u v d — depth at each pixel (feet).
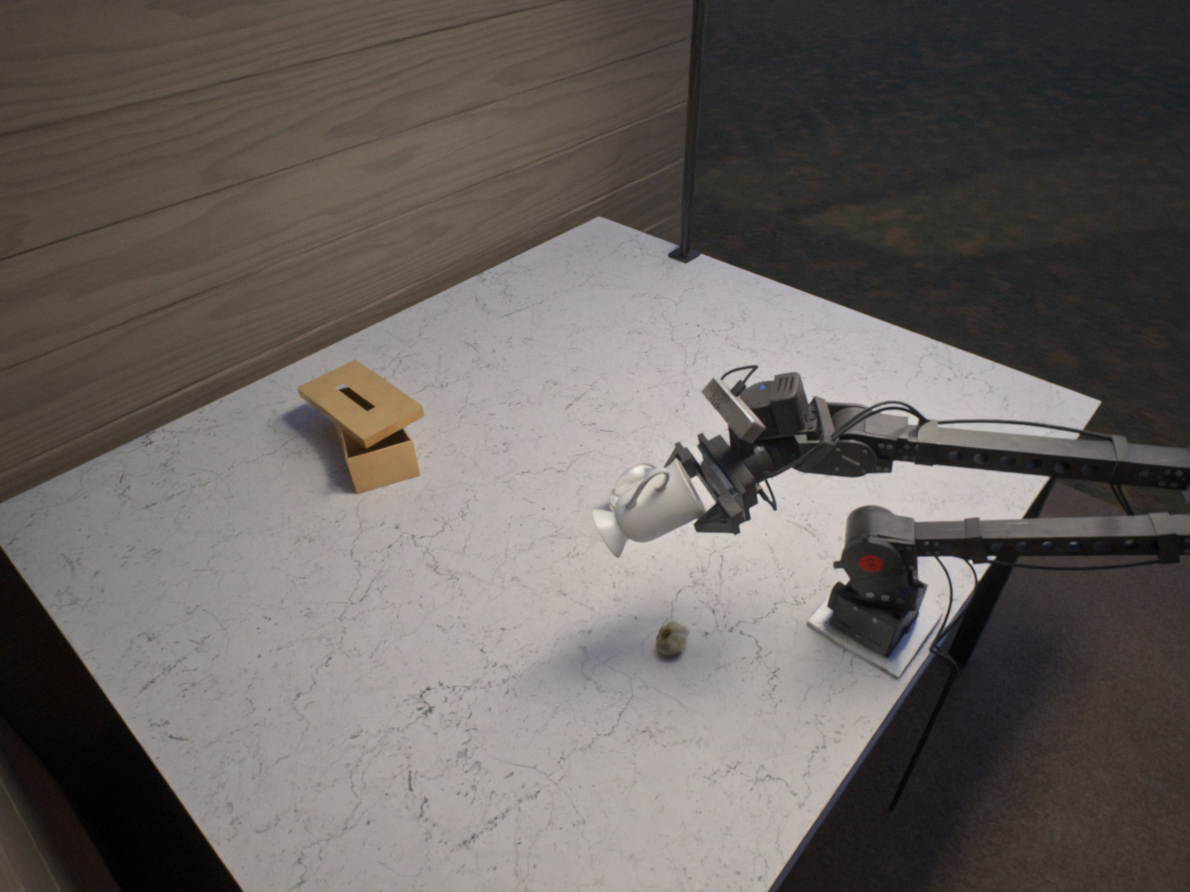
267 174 4.888
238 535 4.211
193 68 4.325
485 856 2.935
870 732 3.294
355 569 4.016
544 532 4.196
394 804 3.089
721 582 3.919
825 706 3.389
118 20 3.982
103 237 4.342
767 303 6.001
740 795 3.097
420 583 3.940
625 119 7.128
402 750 3.260
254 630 3.735
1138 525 2.989
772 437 3.118
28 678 5.102
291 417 4.993
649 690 3.459
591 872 2.887
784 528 4.196
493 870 2.897
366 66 5.065
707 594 3.862
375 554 4.093
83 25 3.885
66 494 4.475
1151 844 5.577
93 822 5.762
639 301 6.051
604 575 3.963
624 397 5.108
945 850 5.558
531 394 5.147
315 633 3.716
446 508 4.346
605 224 7.113
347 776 3.179
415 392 5.181
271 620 3.778
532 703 3.418
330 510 4.346
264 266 5.117
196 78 4.356
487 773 3.179
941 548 3.269
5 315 4.152
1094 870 5.449
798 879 5.423
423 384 5.249
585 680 3.502
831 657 3.577
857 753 3.224
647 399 5.089
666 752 3.238
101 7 3.908
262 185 4.883
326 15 4.741
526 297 6.121
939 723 6.299
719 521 3.054
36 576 4.012
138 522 4.296
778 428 3.089
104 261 4.397
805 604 3.808
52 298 4.282
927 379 5.216
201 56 4.329
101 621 3.789
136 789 5.977
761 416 3.076
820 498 4.367
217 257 4.862
